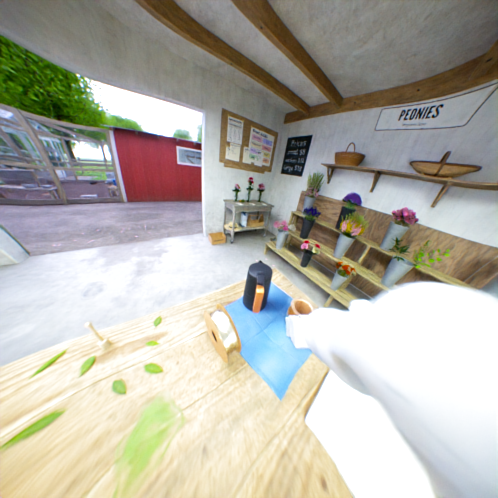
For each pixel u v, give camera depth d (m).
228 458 0.185
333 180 2.040
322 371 0.329
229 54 1.181
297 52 1.045
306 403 0.266
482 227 0.952
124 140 3.244
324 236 2.316
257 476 0.174
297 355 0.359
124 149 3.335
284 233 2.238
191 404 0.240
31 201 2.654
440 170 0.970
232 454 0.189
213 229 2.797
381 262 1.671
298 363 0.340
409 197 1.348
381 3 0.702
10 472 0.163
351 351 0.060
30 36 0.877
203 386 0.270
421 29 0.772
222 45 1.113
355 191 1.813
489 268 0.946
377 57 0.975
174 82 1.428
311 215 1.933
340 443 0.207
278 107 2.302
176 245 2.273
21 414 0.190
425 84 1.043
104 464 0.166
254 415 0.240
